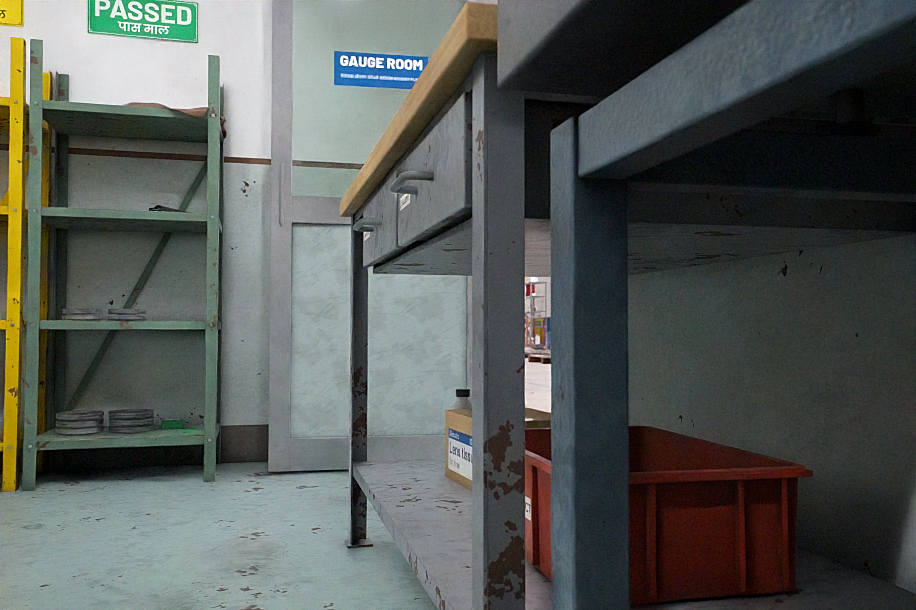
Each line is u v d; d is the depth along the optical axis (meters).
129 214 2.781
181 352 3.173
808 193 0.723
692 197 0.936
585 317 0.645
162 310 3.161
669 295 1.735
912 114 0.820
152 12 3.184
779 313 1.371
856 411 1.195
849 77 0.392
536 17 0.627
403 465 1.965
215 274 2.839
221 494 2.601
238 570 1.787
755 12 0.417
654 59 0.649
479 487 0.830
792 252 1.339
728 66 0.440
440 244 1.159
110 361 3.111
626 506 0.648
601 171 0.621
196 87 3.219
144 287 3.148
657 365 1.784
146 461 3.130
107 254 3.120
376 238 1.557
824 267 1.264
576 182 0.647
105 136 3.113
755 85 0.416
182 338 3.176
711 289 1.575
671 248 1.213
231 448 3.207
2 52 3.057
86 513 2.345
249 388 3.230
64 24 3.111
